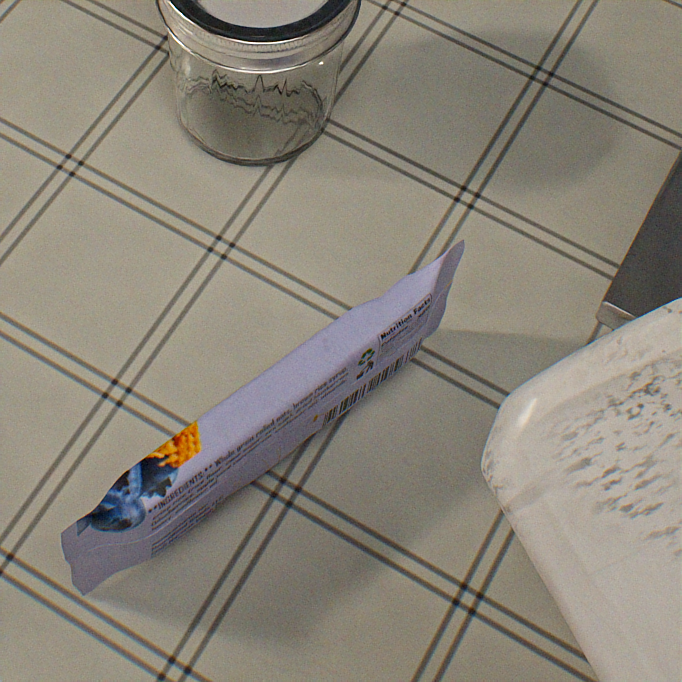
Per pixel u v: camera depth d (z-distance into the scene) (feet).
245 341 1.812
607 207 1.946
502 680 1.591
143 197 1.926
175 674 1.581
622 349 0.835
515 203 1.944
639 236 1.871
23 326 1.811
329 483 1.711
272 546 1.666
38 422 1.740
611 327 1.836
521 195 1.952
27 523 1.669
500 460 0.848
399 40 2.094
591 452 0.830
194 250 1.883
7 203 1.912
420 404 1.773
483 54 2.086
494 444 0.855
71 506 1.683
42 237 1.885
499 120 2.021
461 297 1.860
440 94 2.042
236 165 1.960
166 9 1.764
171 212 1.914
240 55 1.731
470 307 1.852
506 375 1.800
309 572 1.650
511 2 2.144
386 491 1.709
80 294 1.840
